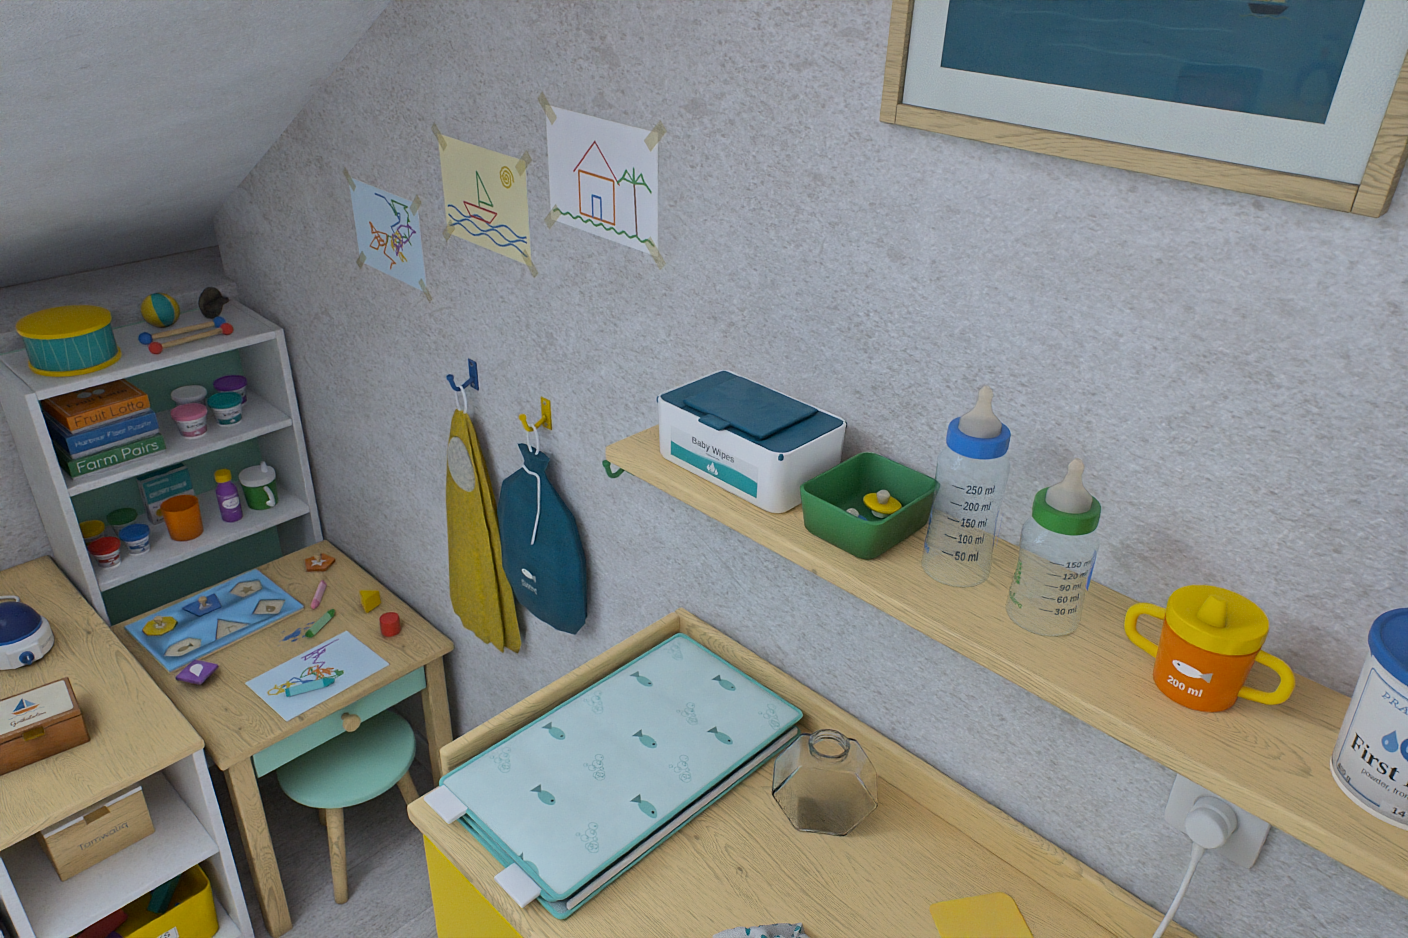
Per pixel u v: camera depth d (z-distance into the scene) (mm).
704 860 1170
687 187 1211
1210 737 823
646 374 1384
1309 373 808
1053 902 1137
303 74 1656
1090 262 900
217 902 2044
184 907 1896
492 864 1159
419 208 1644
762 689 1359
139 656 2017
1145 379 901
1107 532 978
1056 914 1124
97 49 1341
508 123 1409
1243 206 801
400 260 1741
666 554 1492
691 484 1138
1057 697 870
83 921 1733
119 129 1614
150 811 1928
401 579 2203
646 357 1371
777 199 1122
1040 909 1129
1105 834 1103
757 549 1345
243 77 1585
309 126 1805
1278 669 814
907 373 1078
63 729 1705
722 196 1177
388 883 2176
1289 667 814
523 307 1534
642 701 1326
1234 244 814
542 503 1604
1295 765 800
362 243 1813
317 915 2108
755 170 1130
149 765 1700
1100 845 1113
